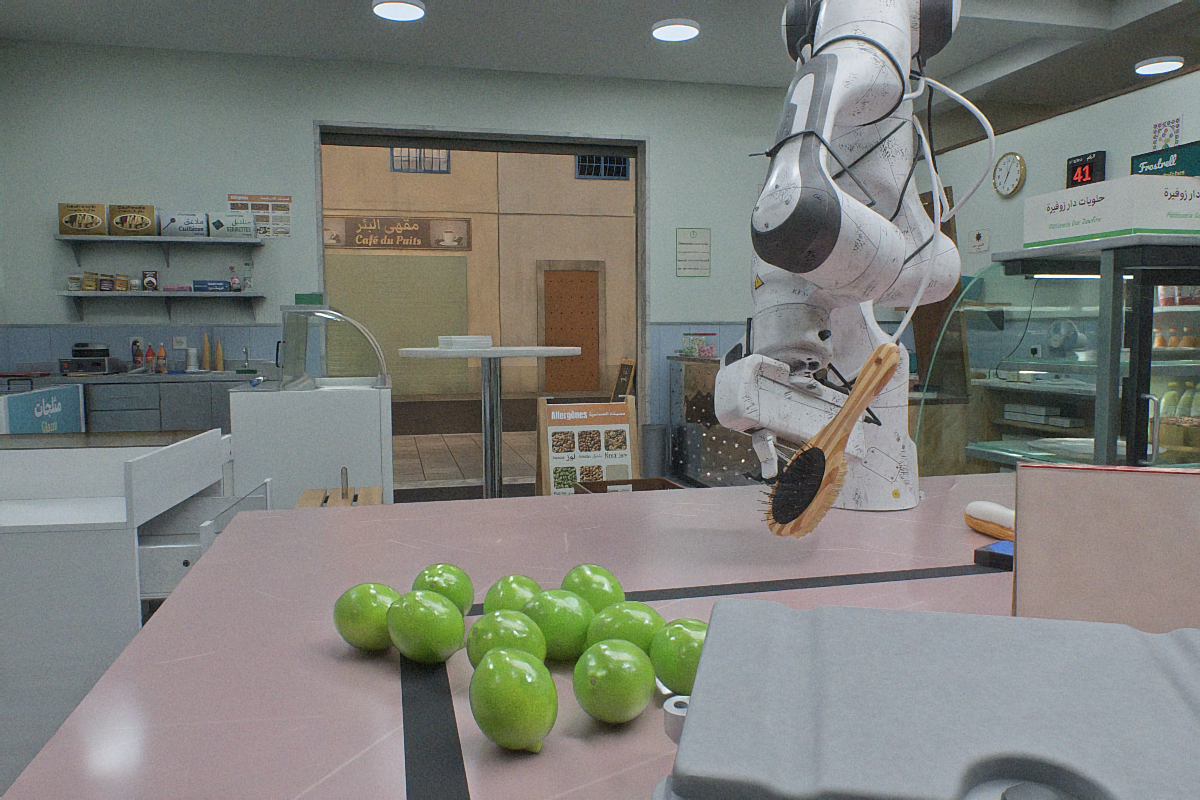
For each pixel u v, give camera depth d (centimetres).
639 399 707.2
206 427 555.2
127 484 183.5
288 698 59.4
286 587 85.4
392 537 106.0
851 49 96.1
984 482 141.6
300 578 88.5
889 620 44.4
